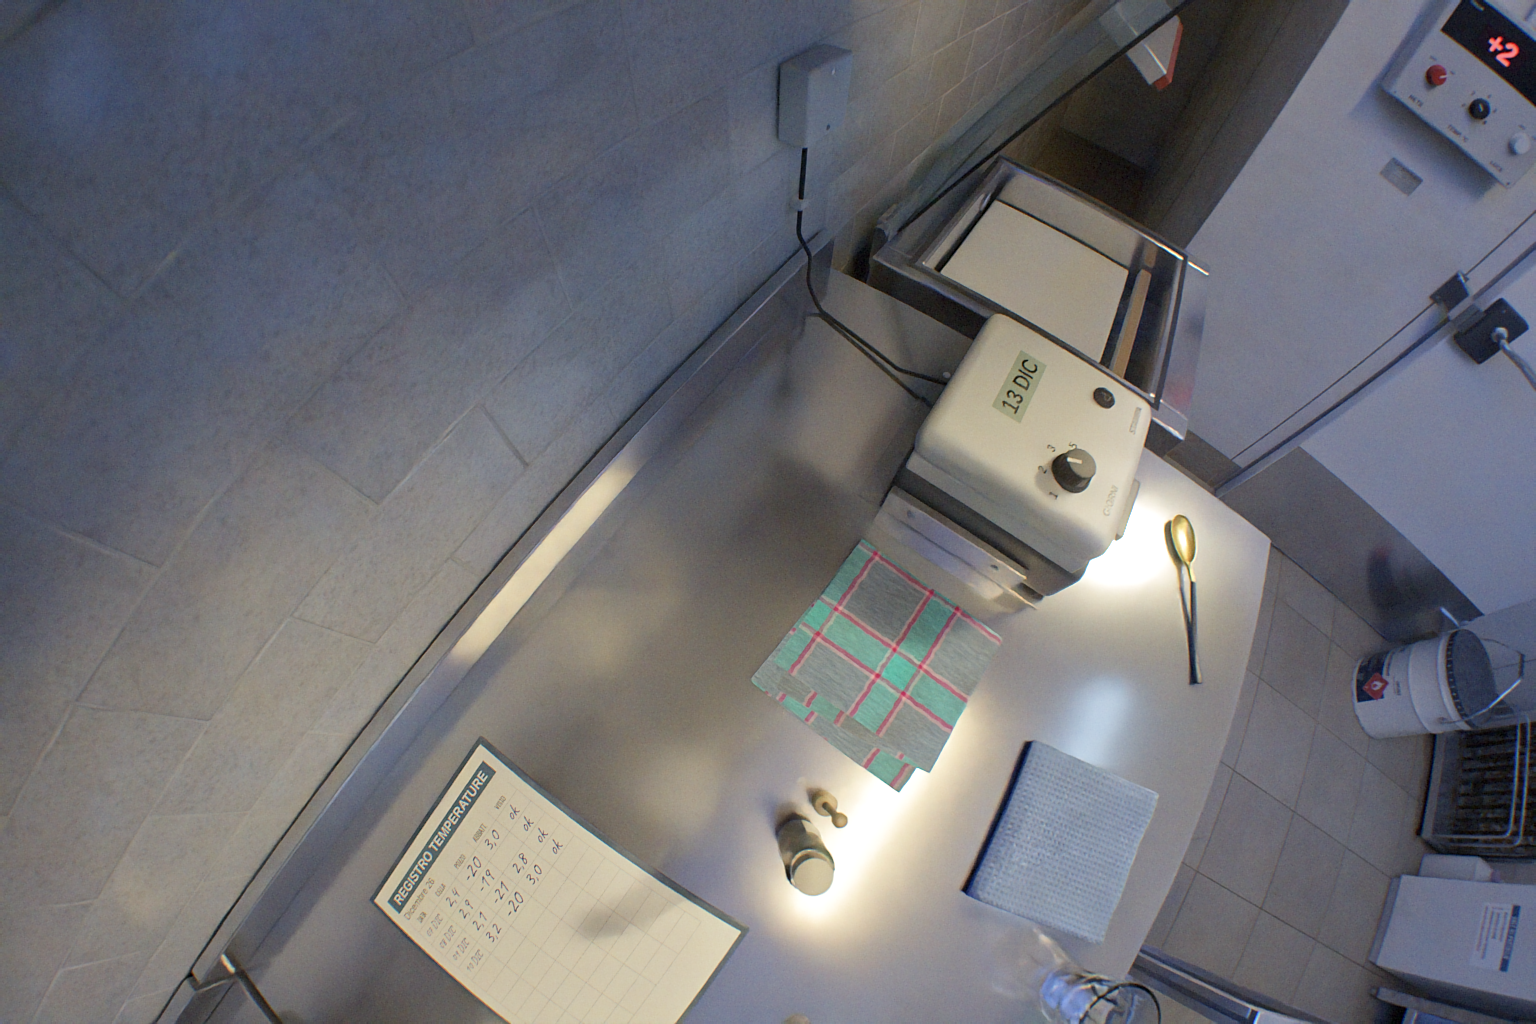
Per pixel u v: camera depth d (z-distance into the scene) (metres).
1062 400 0.444
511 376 0.364
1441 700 0.833
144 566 0.179
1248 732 1.172
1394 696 1.000
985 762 0.437
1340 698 1.173
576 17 0.226
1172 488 0.554
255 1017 0.298
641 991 0.351
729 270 0.540
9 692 0.121
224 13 0.104
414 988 0.340
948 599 0.500
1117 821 0.392
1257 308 1.030
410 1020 0.324
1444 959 0.540
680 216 0.418
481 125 0.228
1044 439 0.426
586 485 0.500
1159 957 0.780
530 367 0.376
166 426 0.167
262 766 0.304
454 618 0.444
